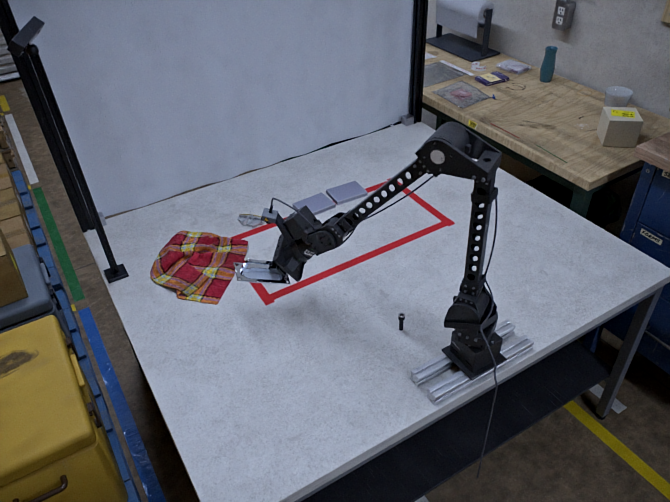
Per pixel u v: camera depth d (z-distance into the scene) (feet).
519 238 5.858
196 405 4.397
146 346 4.894
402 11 7.078
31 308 6.495
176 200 6.663
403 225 6.109
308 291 5.356
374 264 5.625
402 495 5.394
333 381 4.526
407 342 4.815
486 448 5.742
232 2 5.901
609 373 6.409
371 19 6.875
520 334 4.836
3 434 4.956
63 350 5.705
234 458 4.032
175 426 4.257
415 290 5.310
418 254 5.719
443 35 9.686
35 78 5.189
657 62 7.037
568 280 5.336
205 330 5.014
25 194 10.509
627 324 6.697
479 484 6.240
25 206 10.087
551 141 6.759
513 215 6.174
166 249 5.783
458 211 6.272
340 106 7.341
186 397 4.460
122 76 5.724
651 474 6.251
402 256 5.704
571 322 4.921
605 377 6.374
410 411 4.280
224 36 6.065
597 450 6.503
